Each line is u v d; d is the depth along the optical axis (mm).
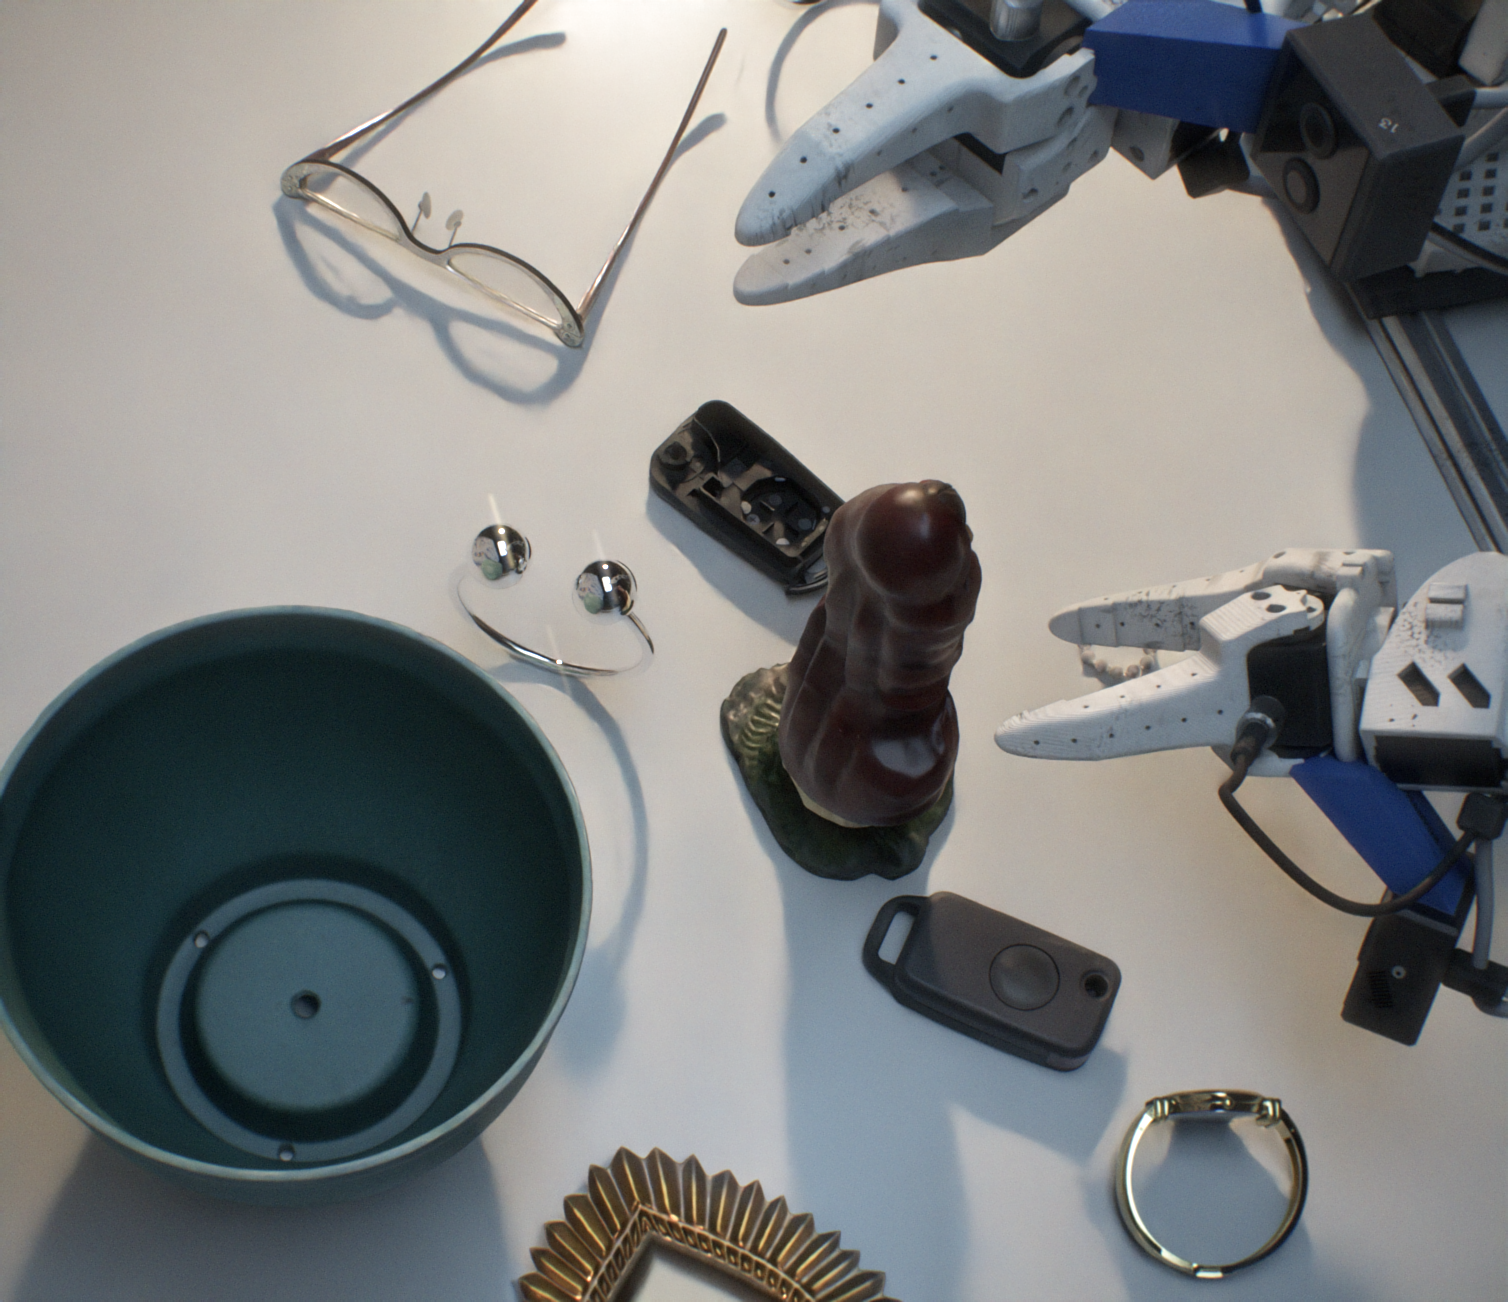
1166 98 527
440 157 866
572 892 625
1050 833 750
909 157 520
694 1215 672
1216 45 511
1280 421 838
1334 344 858
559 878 646
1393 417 844
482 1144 685
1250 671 633
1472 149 538
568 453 806
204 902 702
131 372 808
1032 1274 678
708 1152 689
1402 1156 705
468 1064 674
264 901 712
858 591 639
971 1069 709
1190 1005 725
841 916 730
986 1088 706
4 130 858
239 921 702
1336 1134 707
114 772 661
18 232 834
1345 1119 710
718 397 822
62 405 799
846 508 648
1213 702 629
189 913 699
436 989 703
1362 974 639
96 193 846
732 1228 671
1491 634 618
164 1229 663
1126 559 804
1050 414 831
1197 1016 723
